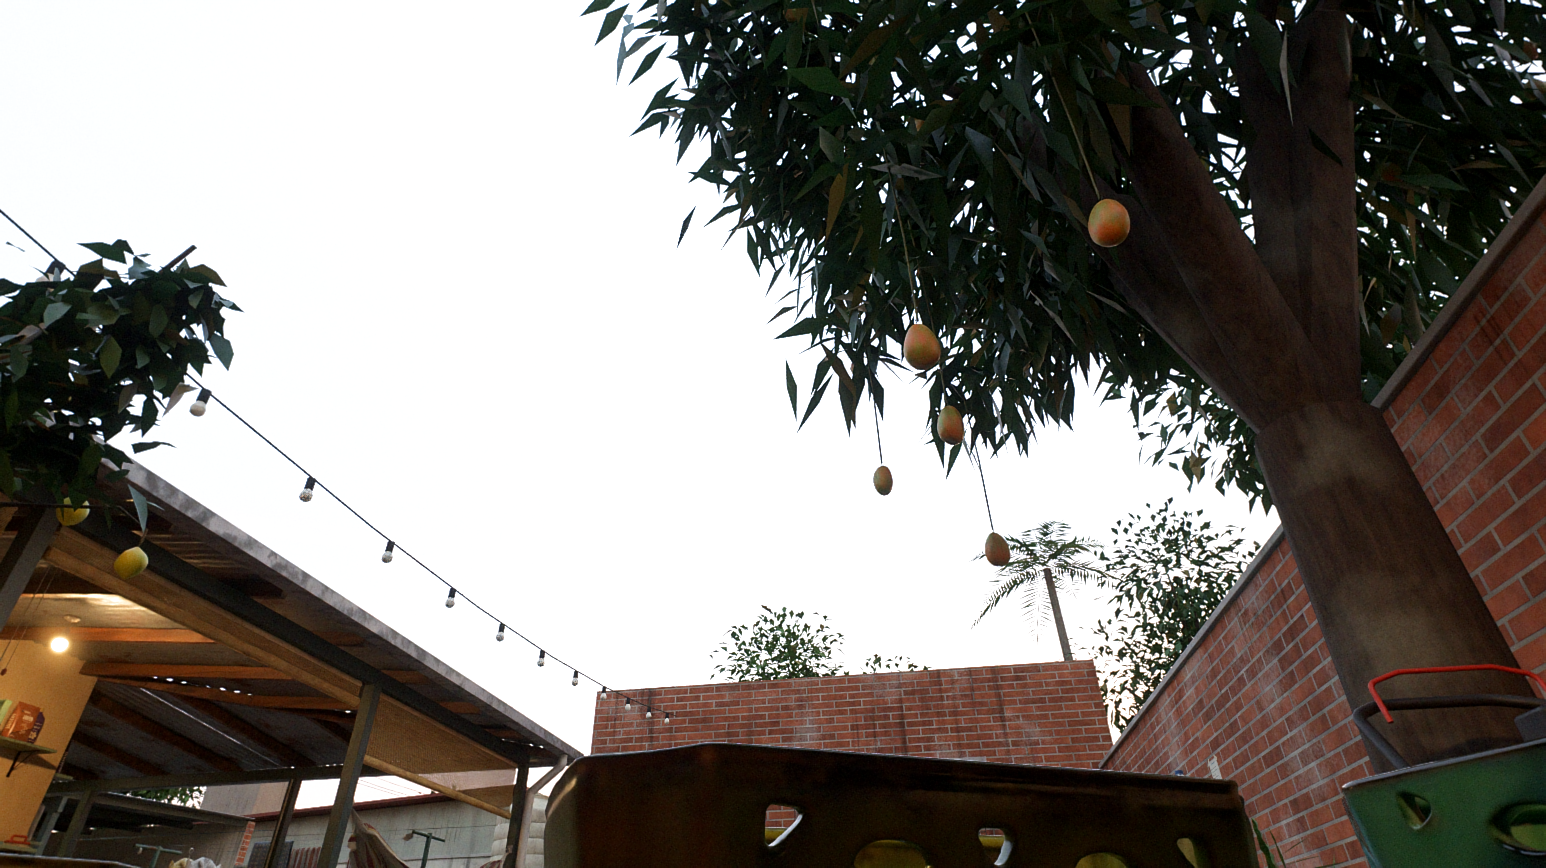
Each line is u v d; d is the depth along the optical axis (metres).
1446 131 3.072
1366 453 2.031
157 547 4.023
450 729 6.514
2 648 5.838
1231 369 2.349
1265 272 2.278
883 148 2.274
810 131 3.815
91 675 6.451
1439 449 2.527
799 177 3.584
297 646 4.937
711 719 8.212
